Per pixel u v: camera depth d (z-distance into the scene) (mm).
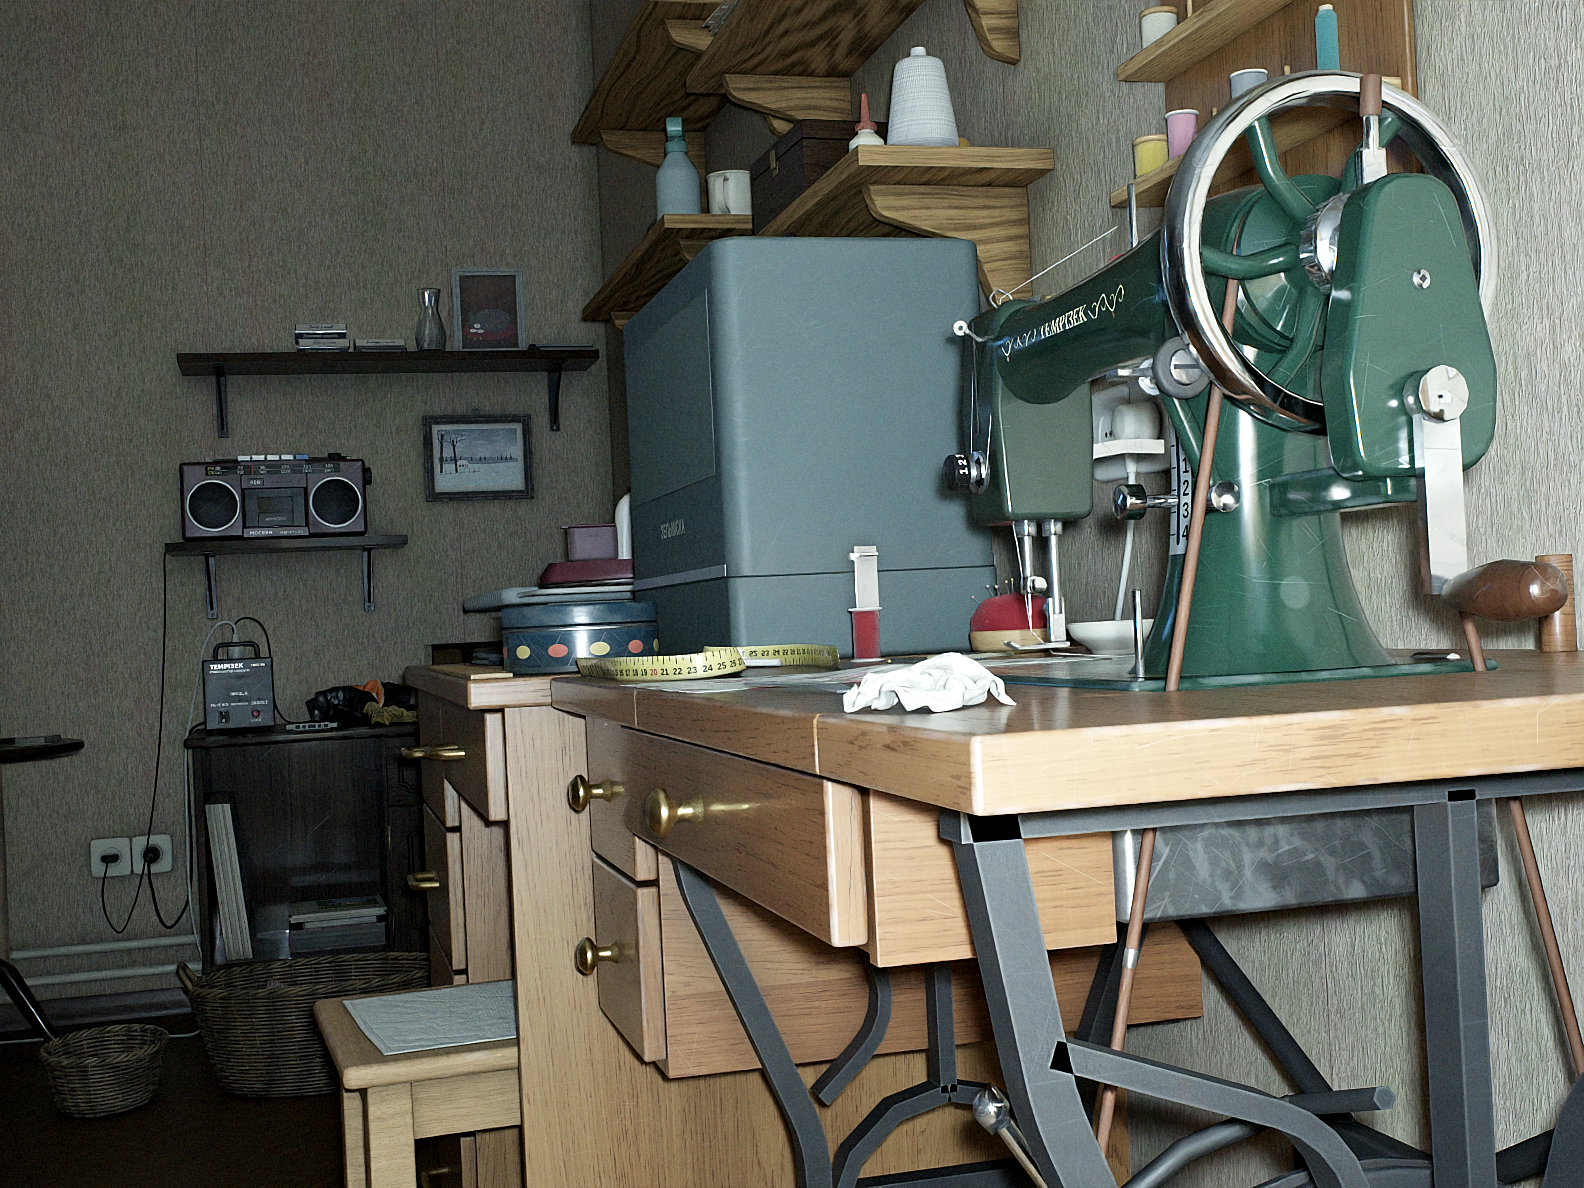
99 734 3949
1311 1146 659
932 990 1254
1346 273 693
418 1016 1696
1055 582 1074
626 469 4079
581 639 1516
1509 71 1107
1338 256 700
